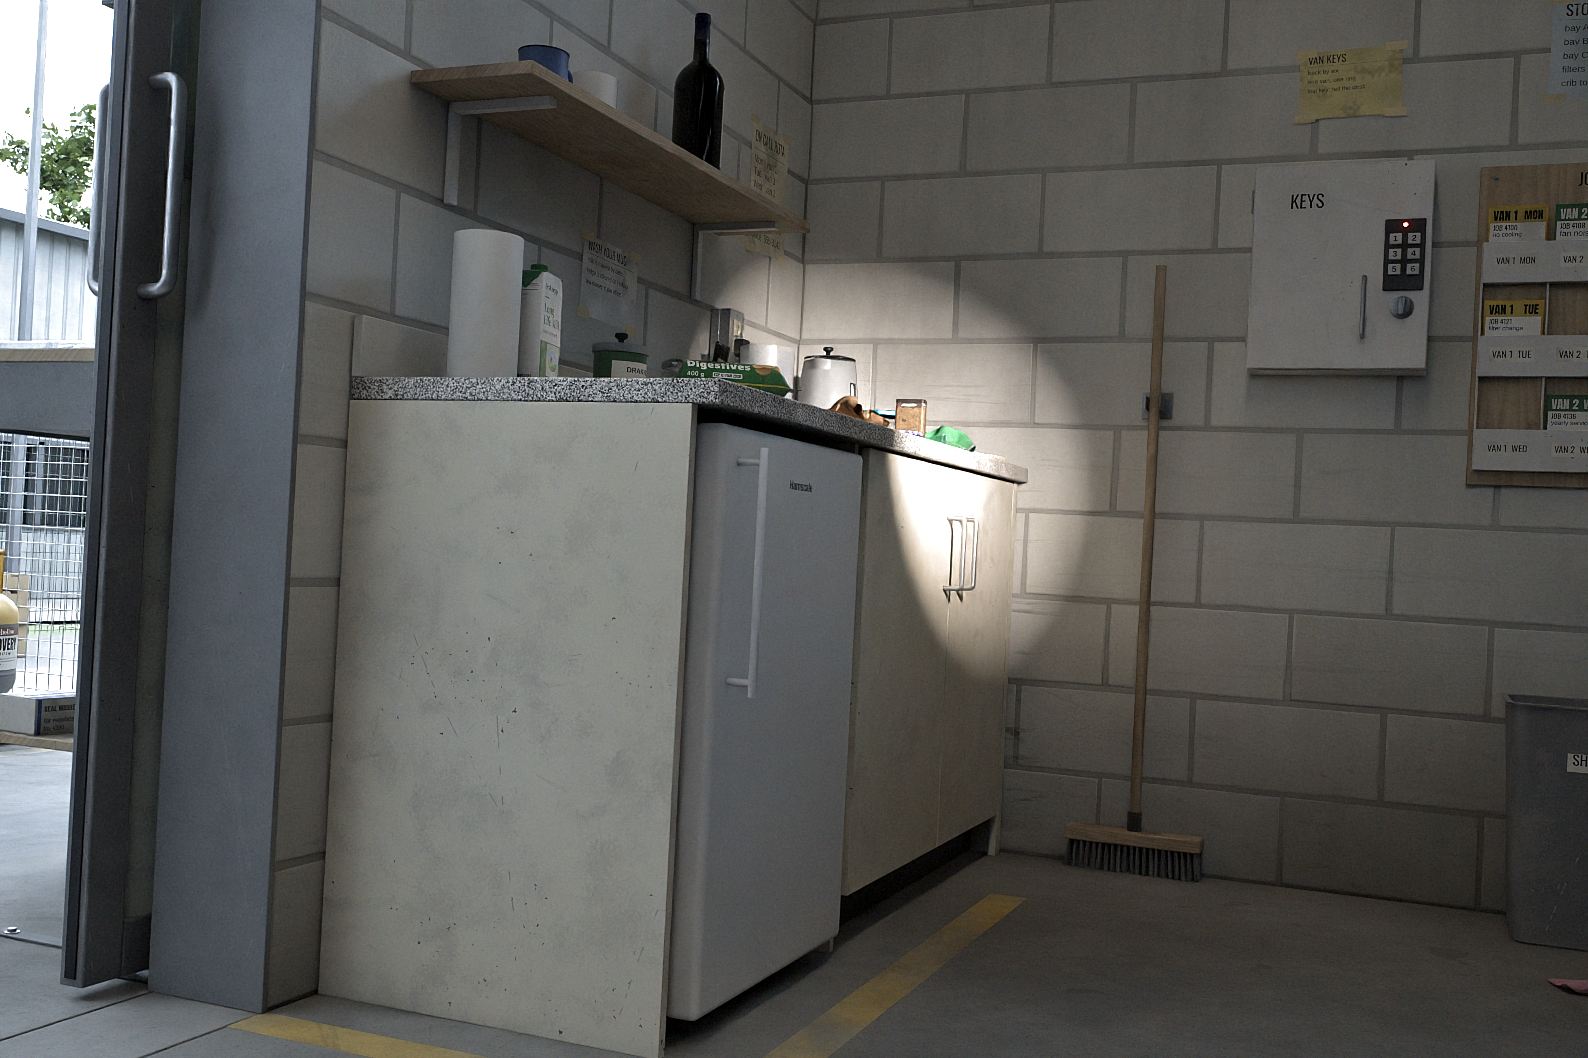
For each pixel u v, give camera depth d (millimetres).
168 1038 1988
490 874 2106
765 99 3542
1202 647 3402
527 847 2085
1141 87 3490
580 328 2819
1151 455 3400
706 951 2054
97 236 2188
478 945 2110
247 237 2151
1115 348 3495
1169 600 3432
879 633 2685
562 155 2705
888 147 3717
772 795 2242
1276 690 3340
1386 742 3253
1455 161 3233
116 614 2144
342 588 2215
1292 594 3333
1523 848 2901
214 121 2179
